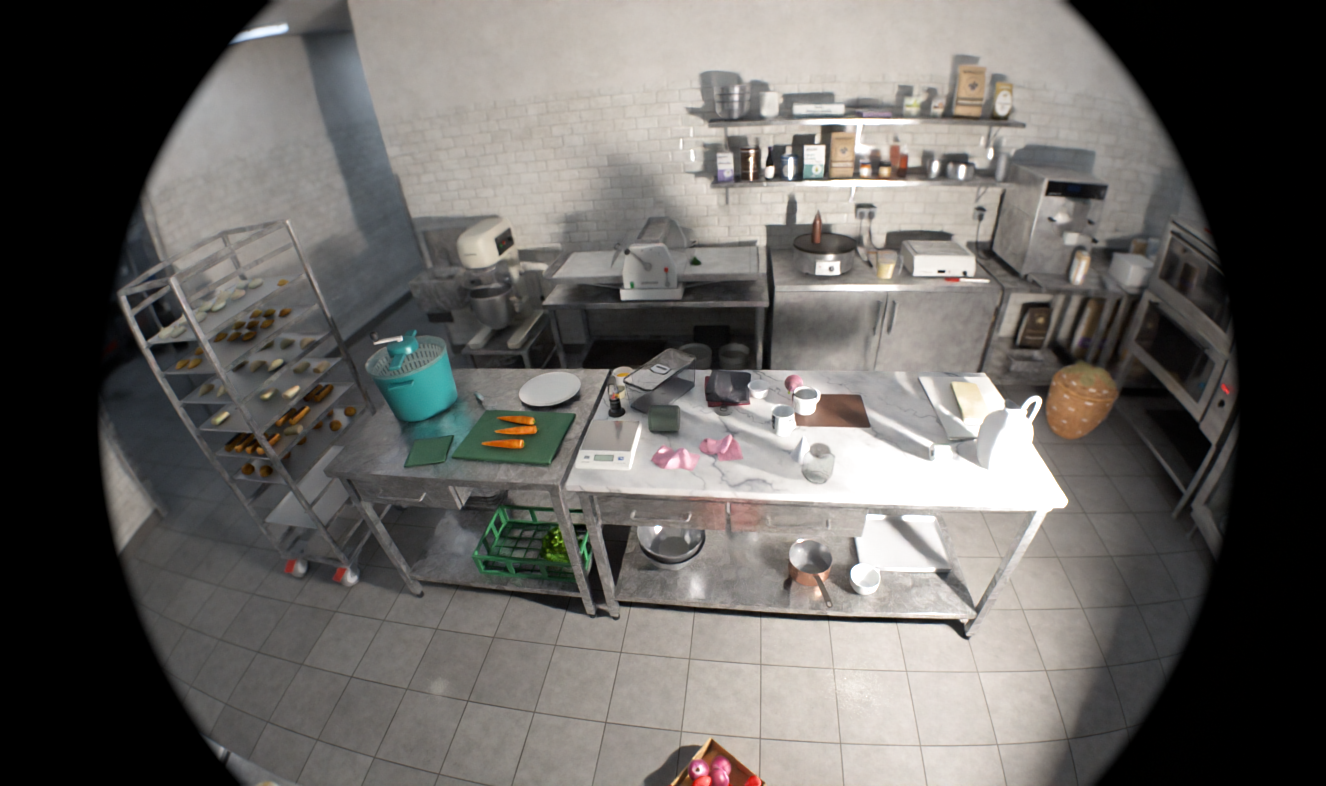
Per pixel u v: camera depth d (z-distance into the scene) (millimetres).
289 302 4054
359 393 4052
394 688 1997
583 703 1926
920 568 2050
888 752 1675
